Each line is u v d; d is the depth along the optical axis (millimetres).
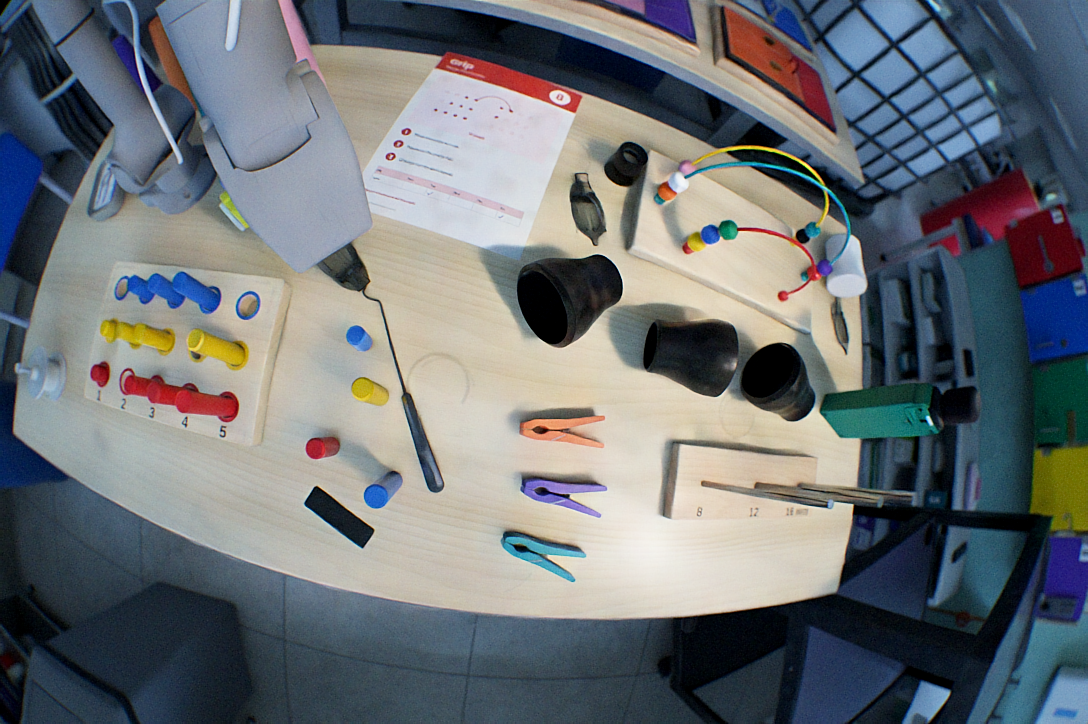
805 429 508
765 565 462
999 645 203
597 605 395
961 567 887
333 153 186
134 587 691
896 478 1260
